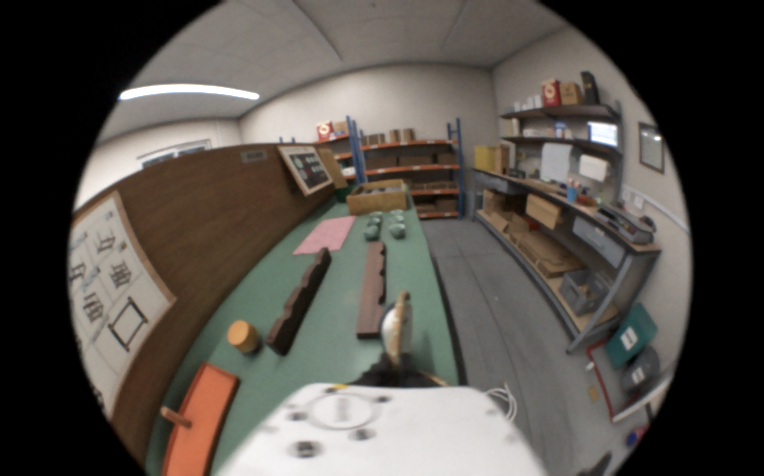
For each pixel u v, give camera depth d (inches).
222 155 15.30
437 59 57.72
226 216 17.96
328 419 1.98
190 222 12.50
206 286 14.87
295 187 34.94
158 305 6.92
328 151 50.58
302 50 37.52
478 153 74.78
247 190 21.38
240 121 85.84
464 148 97.30
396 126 94.07
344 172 101.86
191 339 11.60
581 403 16.46
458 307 51.50
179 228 11.09
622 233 12.66
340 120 92.87
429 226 102.98
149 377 4.95
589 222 22.06
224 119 71.54
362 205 33.34
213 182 14.95
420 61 62.45
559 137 35.29
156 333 7.42
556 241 54.18
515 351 35.38
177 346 9.57
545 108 31.19
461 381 33.35
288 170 31.75
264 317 14.50
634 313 13.04
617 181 17.79
